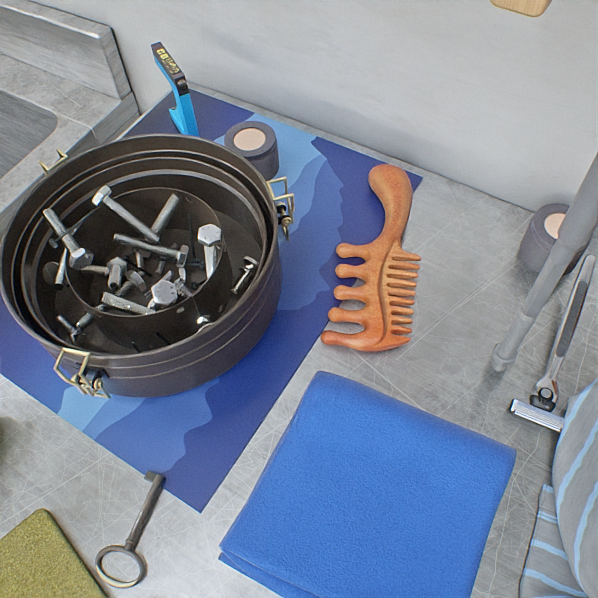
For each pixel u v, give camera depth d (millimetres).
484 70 437
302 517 373
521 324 374
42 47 712
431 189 535
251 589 361
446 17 420
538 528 367
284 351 450
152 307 440
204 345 392
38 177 648
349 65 506
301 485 385
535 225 458
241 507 390
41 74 752
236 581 364
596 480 370
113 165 498
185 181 509
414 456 386
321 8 475
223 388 436
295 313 468
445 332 453
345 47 493
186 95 509
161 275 494
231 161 475
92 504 396
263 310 431
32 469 411
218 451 410
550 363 419
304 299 474
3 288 404
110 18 635
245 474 402
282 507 378
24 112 755
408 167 551
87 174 491
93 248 486
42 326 406
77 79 725
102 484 403
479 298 468
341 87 531
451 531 362
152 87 694
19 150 861
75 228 471
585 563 331
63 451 418
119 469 408
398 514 371
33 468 412
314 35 501
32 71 758
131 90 723
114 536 383
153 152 497
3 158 924
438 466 381
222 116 602
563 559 355
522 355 439
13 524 390
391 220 490
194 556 374
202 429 419
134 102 731
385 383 433
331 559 358
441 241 502
